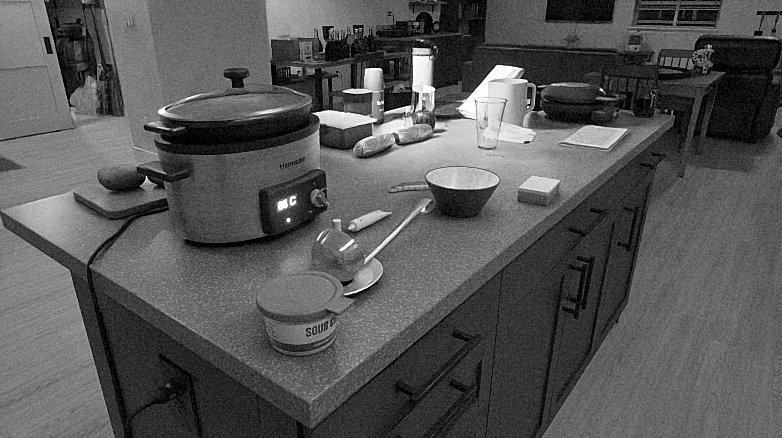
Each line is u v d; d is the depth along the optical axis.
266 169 0.862
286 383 0.579
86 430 1.723
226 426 0.748
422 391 0.724
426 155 1.432
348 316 0.702
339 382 0.587
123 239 0.931
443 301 0.749
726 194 3.802
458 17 8.800
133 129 4.535
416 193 1.150
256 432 0.694
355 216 1.028
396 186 1.164
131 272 0.817
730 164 4.496
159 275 0.808
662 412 1.792
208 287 0.774
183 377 0.777
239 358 0.620
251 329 0.675
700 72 4.356
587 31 8.766
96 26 5.966
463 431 1.009
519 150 1.478
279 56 5.379
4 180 4.138
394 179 1.240
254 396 0.653
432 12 8.559
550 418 1.589
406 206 1.077
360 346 0.641
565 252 1.276
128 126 5.918
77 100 6.544
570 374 1.704
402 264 0.840
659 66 4.581
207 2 4.186
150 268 0.829
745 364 2.027
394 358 0.675
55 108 5.630
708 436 1.693
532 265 1.098
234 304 0.730
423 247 0.898
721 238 3.100
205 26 4.222
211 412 0.765
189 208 0.858
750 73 4.888
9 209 1.067
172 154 0.827
